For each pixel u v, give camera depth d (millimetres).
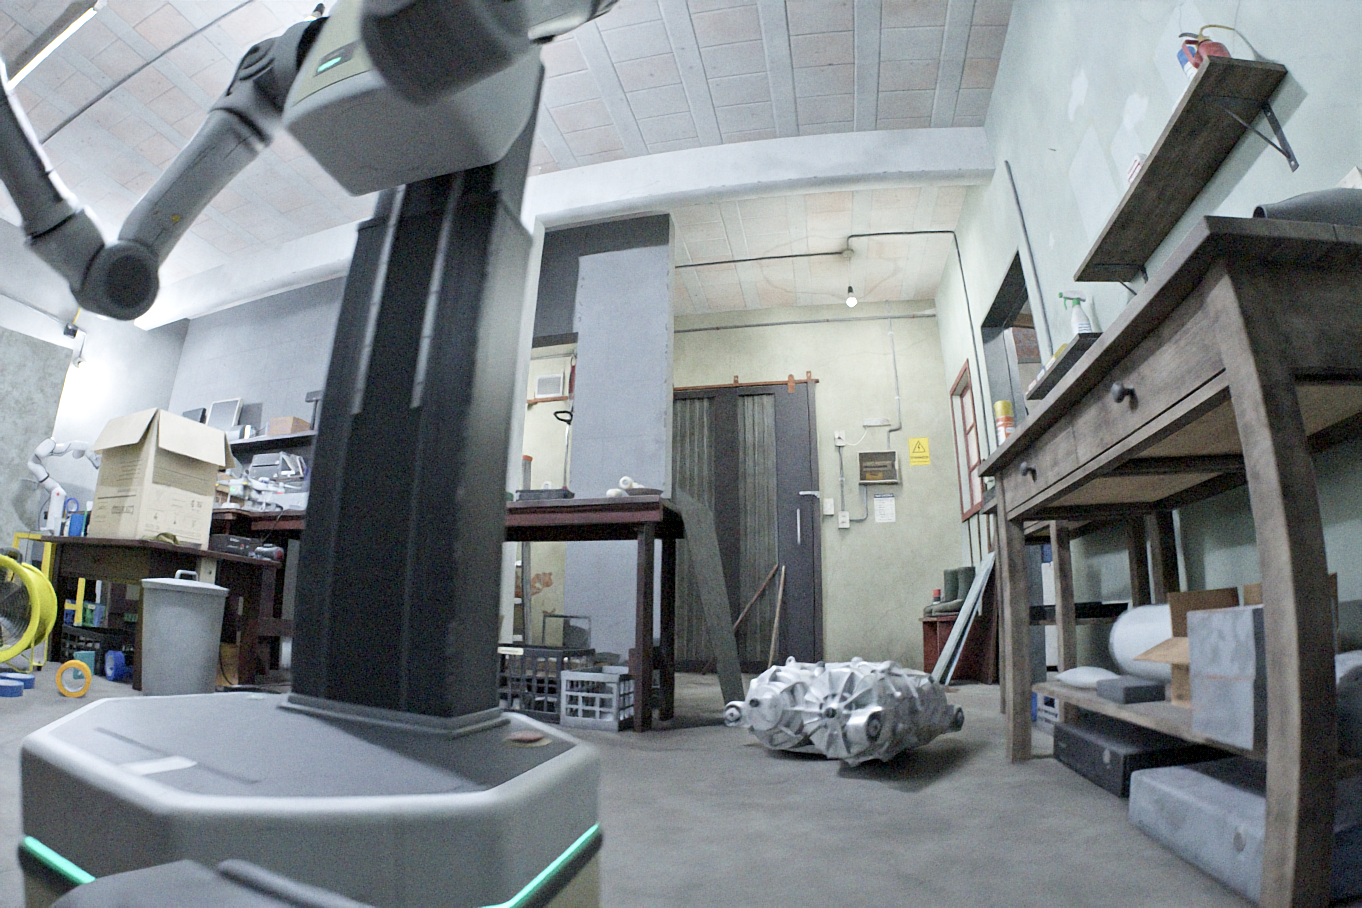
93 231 532
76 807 287
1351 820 441
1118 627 1326
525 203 3376
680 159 3199
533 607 4888
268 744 454
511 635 2936
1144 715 839
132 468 1894
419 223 748
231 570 2204
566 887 475
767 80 2688
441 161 703
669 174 3190
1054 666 3787
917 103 2743
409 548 639
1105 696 1061
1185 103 933
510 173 790
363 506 665
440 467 655
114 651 1822
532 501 2275
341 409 704
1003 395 3338
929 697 1522
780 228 3920
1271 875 419
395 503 656
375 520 657
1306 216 830
